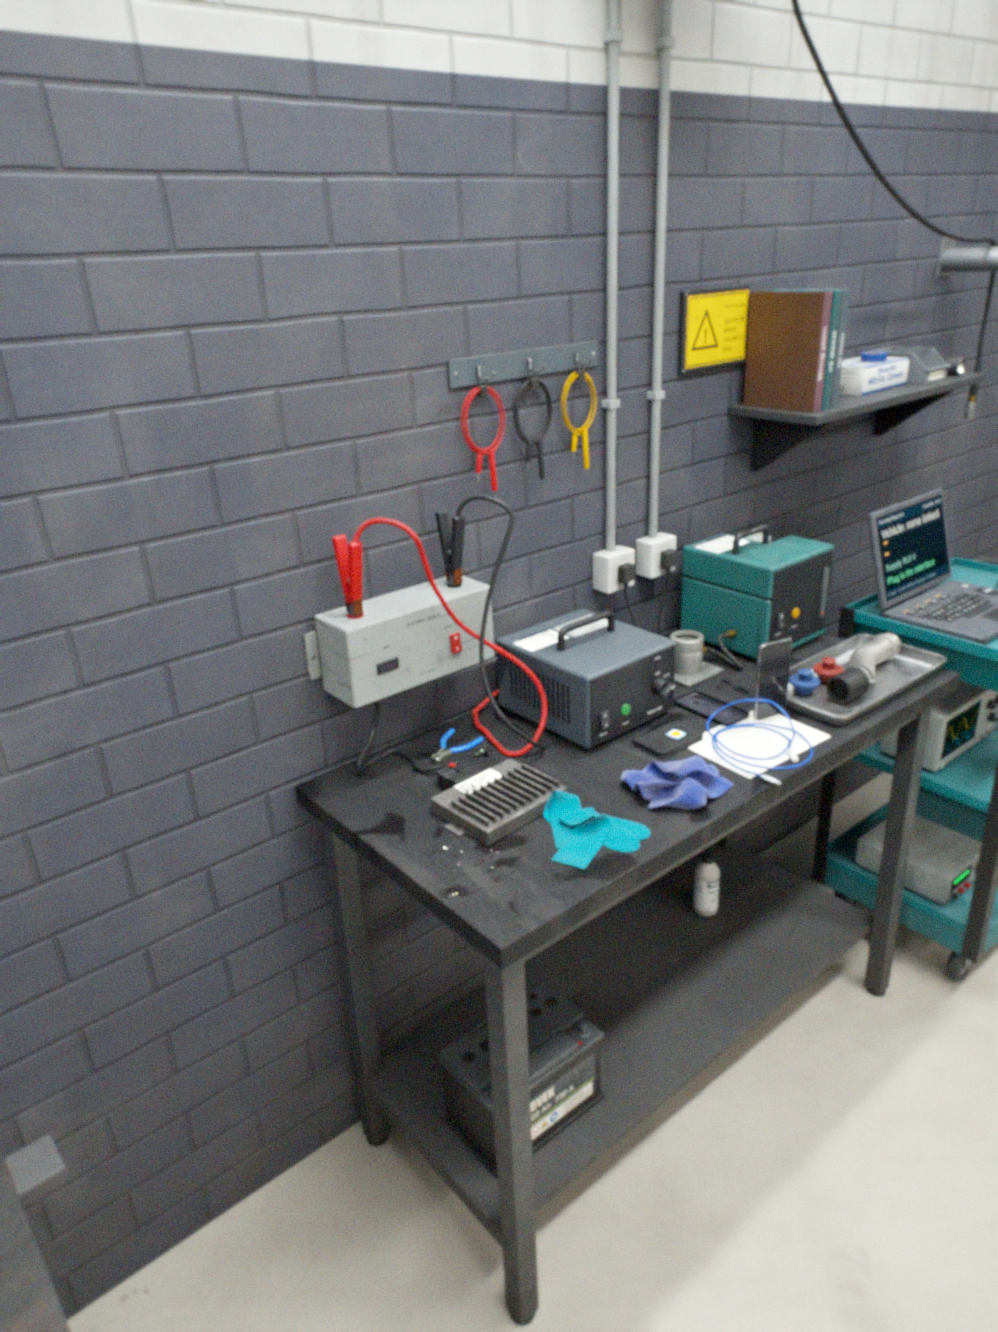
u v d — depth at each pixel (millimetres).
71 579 1398
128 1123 1742
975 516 3281
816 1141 2051
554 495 1975
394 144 1528
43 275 1266
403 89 1512
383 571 1751
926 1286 1772
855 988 2452
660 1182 1976
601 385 1971
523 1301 1702
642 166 1873
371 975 2034
